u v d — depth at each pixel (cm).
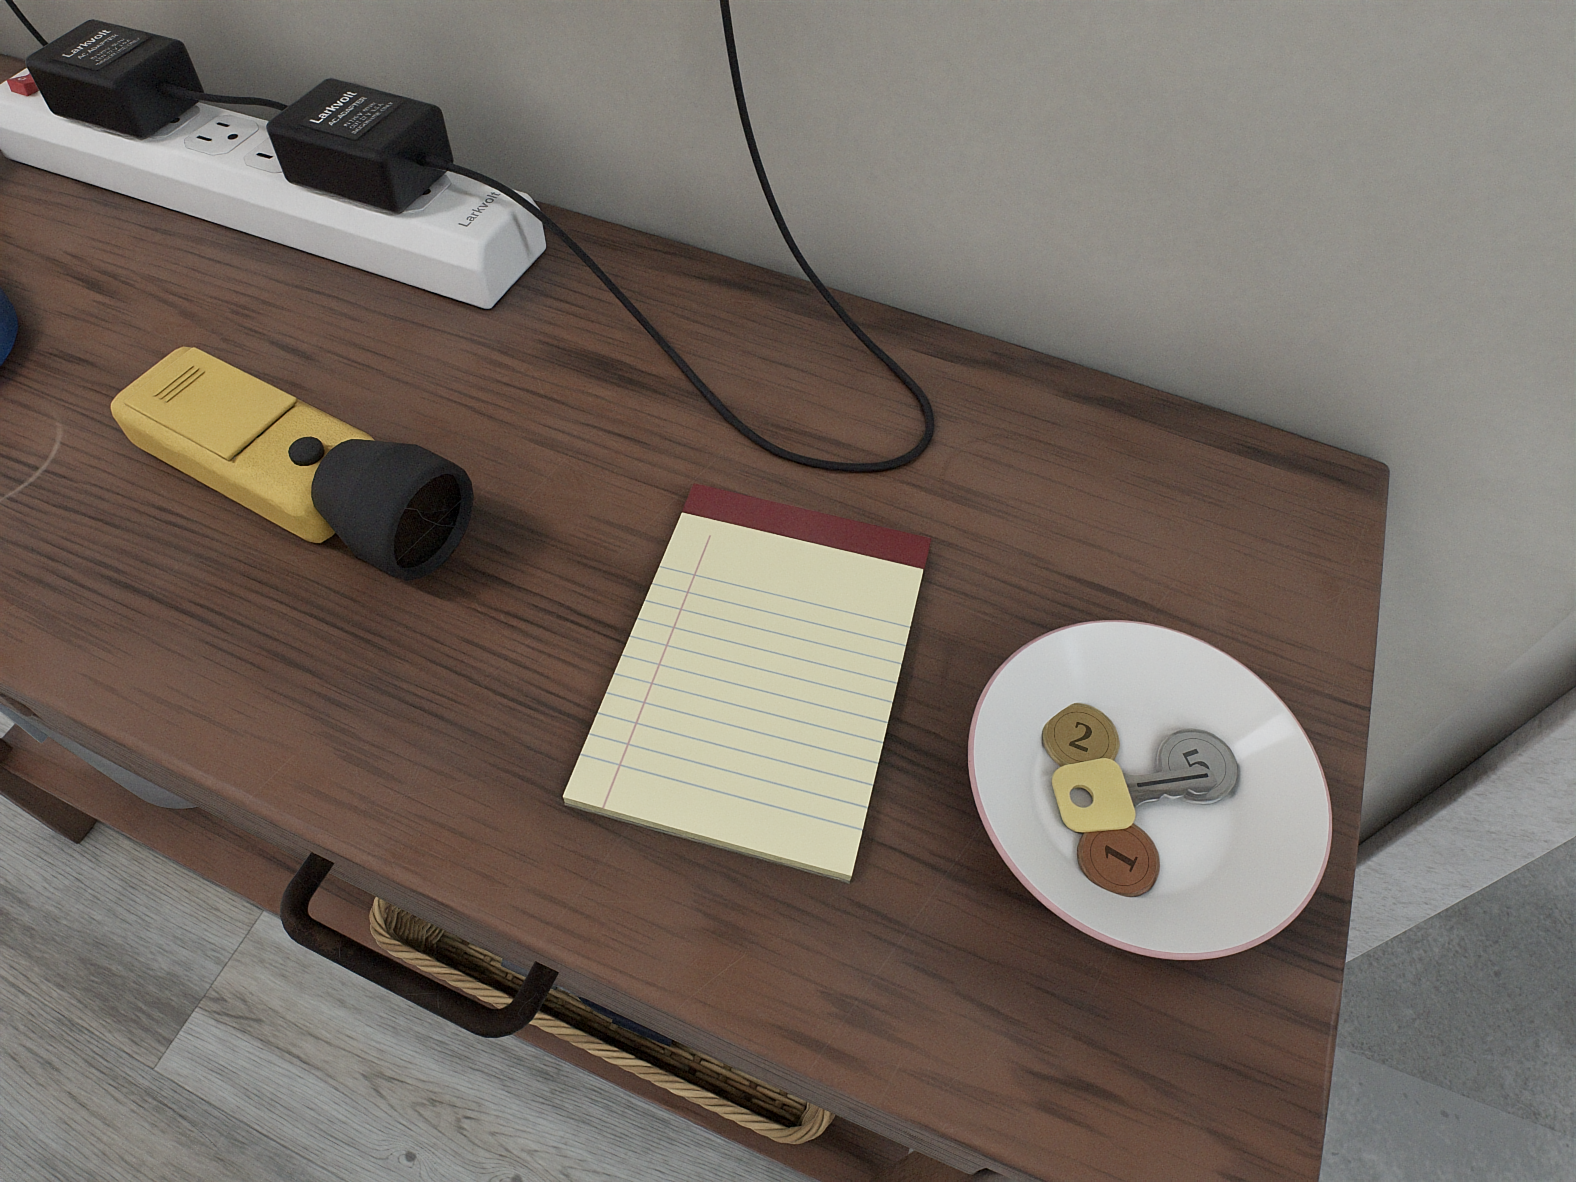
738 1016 27.5
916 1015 27.7
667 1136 97.3
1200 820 30.5
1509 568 42.9
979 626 35.2
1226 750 31.2
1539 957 110.4
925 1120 26.2
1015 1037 27.4
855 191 41.9
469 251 41.4
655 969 28.1
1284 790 30.0
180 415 35.5
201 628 33.8
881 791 31.5
